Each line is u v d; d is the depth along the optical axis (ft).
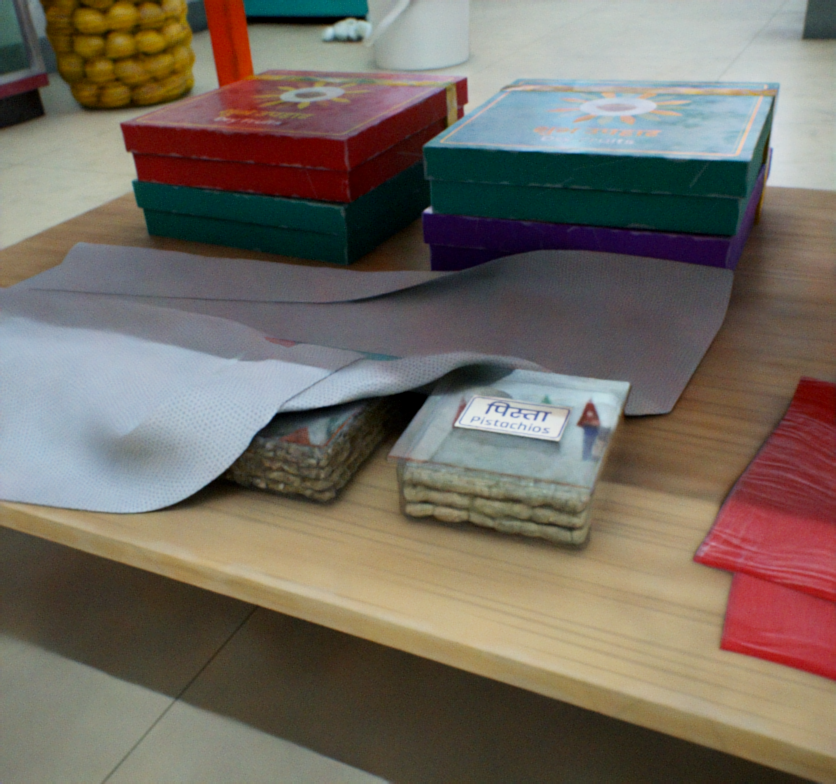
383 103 2.490
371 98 2.553
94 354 1.705
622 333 1.926
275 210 2.387
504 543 1.374
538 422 1.413
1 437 1.667
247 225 2.472
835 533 1.332
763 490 1.426
